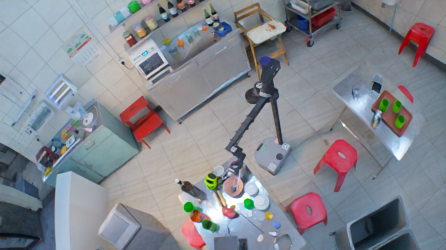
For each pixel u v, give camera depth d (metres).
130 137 3.159
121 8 2.050
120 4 2.007
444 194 1.746
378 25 3.024
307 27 3.089
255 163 2.673
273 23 2.559
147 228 2.155
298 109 2.809
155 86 2.510
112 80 2.647
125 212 2.078
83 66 2.277
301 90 2.911
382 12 2.766
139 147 3.250
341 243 1.674
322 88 2.838
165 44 2.669
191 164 2.899
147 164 3.085
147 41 2.341
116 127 2.858
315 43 3.188
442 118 2.077
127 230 1.979
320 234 2.119
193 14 2.566
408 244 1.165
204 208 1.834
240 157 1.671
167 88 2.612
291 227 1.581
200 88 2.903
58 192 2.375
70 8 1.676
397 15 2.516
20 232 2.641
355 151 1.950
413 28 2.178
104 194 2.960
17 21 1.420
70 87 2.250
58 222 2.179
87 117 2.549
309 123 2.688
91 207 2.621
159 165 3.025
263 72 1.420
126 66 2.621
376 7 2.815
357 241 1.853
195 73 2.688
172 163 2.982
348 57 2.923
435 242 1.599
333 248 2.004
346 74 2.818
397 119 1.558
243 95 3.128
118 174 3.157
